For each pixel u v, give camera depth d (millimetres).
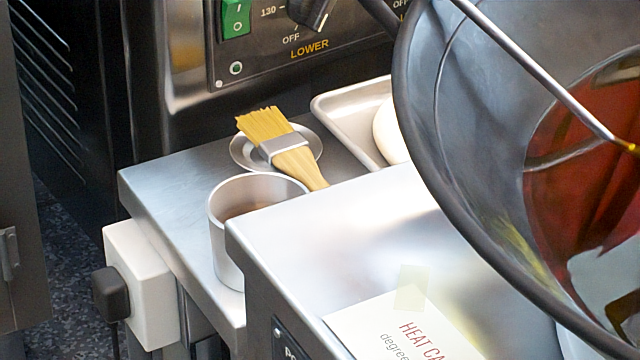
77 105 1456
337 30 1324
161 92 1253
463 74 833
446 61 822
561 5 928
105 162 1439
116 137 1387
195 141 1297
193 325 1417
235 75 1280
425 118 750
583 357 823
